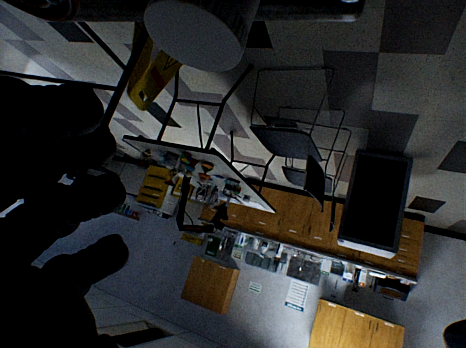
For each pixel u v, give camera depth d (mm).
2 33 2879
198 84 2660
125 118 4200
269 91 2416
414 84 1834
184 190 2546
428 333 4231
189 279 5223
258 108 2744
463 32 1414
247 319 5030
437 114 2038
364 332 4188
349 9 298
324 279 4868
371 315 4313
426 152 2563
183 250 5795
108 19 430
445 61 1601
